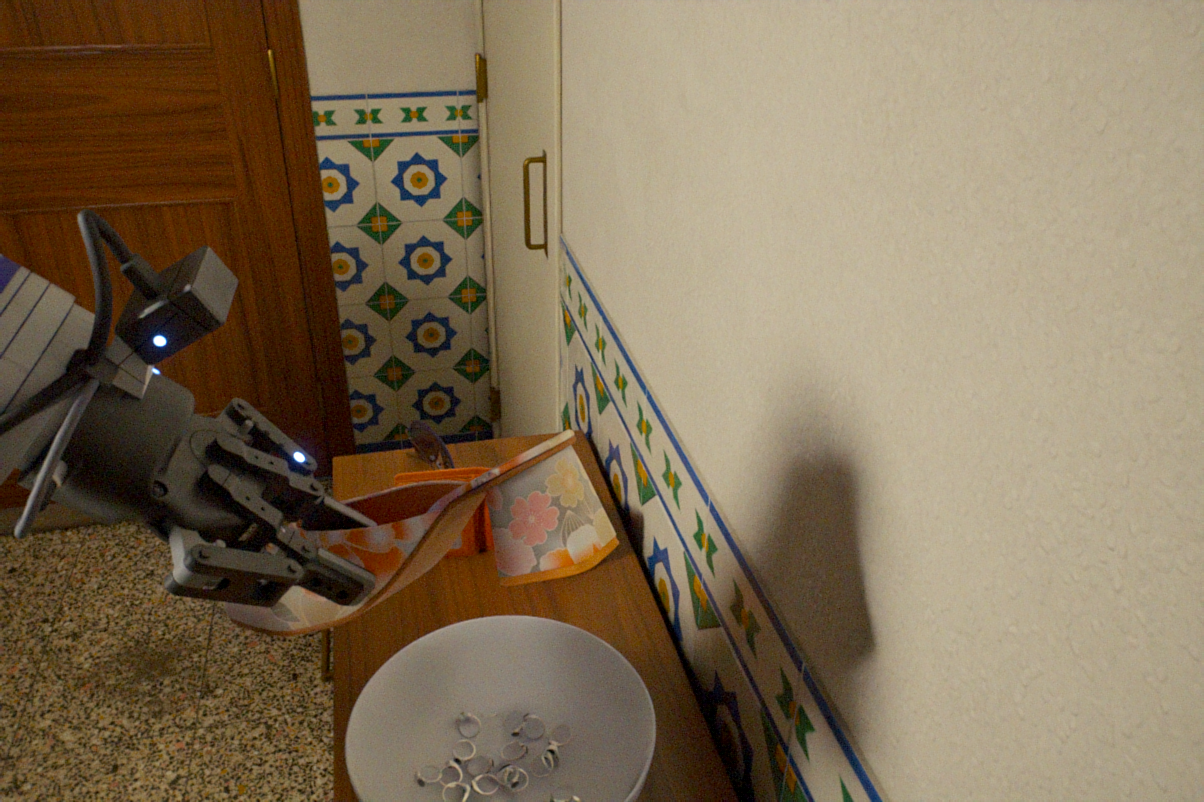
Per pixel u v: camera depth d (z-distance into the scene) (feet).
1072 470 1.287
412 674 2.728
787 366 2.169
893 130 1.634
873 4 1.655
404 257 7.670
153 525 1.496
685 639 3.157
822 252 1.941
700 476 2.854
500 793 2.622
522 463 1.610
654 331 3.207
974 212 1.438
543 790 2.630
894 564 1.784
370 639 3.169
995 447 1.447
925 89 1.529
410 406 8.335
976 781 1.591
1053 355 1.300
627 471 3.715
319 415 8.203
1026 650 1.424
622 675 2.687
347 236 7.481
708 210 2.572
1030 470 1.372
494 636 2.832
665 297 3.043
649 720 2.523
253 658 6.649
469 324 8.085
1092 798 1.315
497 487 1.638
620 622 3.256
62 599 7.128
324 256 7.499
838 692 2.082
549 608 3.310
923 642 1.711
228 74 6.753
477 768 2.688
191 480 1.548
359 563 1.729
